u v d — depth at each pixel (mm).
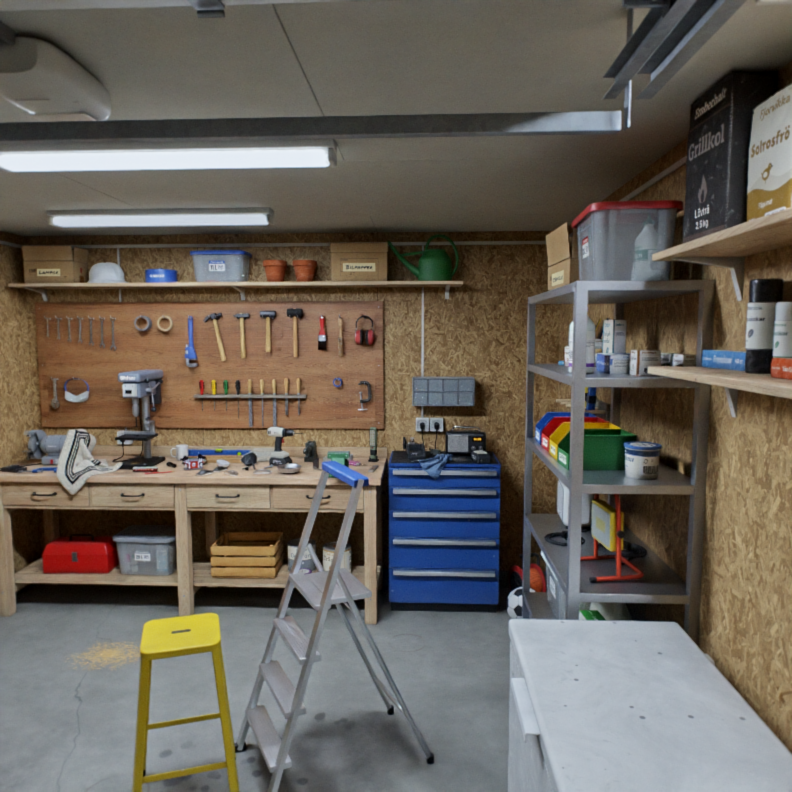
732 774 1322
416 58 1565
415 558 4015
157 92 1782
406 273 4295
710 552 2020
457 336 4320
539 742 1531
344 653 3563
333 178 2780
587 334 2218
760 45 1498
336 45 1493
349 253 4063
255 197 3167
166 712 3012
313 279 4330
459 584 4018
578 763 1357
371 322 4311
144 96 1812
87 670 3389
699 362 2027
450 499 3967
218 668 2317
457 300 4296
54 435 4213
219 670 2319
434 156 2436
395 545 4013
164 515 4548
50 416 4488
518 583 4102
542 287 4260
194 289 4378
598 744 1419
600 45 1496
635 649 1844
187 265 4364
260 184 2890
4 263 4212
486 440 4380
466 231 4247
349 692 3176
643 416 2640
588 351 2225
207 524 4447
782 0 1145
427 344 4335
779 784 1293
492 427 4369
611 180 2827
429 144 2280
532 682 1672
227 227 4066
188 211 3437
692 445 2078
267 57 1557
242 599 4287
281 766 2337
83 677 3320
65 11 1333
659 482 2103
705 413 2033
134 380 3996
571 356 2252
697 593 2092
